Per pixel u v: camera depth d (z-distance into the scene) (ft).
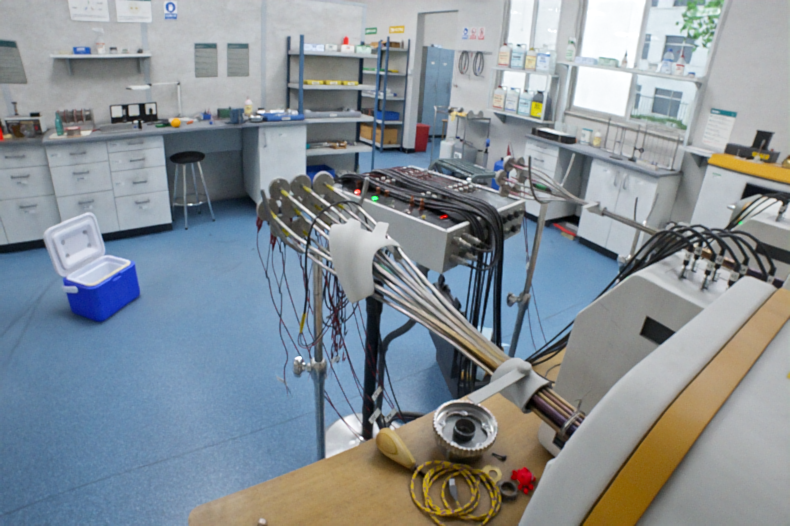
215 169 13.416
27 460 4.429
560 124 14.137
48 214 9.376
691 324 0.717
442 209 3.724
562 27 13.380
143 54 10.361
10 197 8.767
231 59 12.327
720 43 9.352
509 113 15.295
